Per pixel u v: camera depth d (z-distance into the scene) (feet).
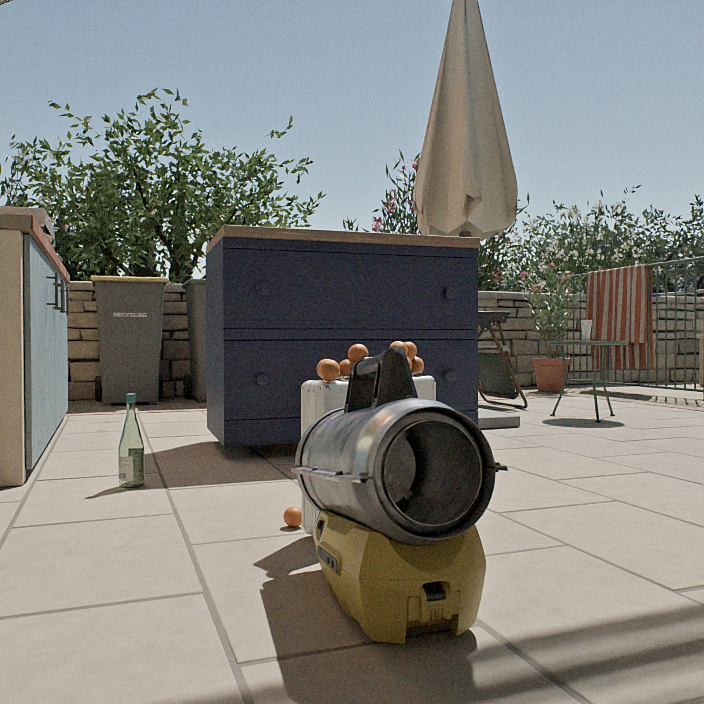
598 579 4.302
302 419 5.198
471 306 9.607
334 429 4.046
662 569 4.492
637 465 8.215
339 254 8.973
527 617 3.719
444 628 3.590
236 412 8.557
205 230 27.190
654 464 8.276
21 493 6.791
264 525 5.601
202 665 3.189
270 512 6.021
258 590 4.136
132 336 15.999
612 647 3.352
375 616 3.342
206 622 3.678
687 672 3.098
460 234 12.202
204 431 11.418
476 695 2.908
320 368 5.065
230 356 8.524
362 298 9.079
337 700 2.871
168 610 3.844
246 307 8.581
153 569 4.521
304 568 4.533
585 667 3.150
